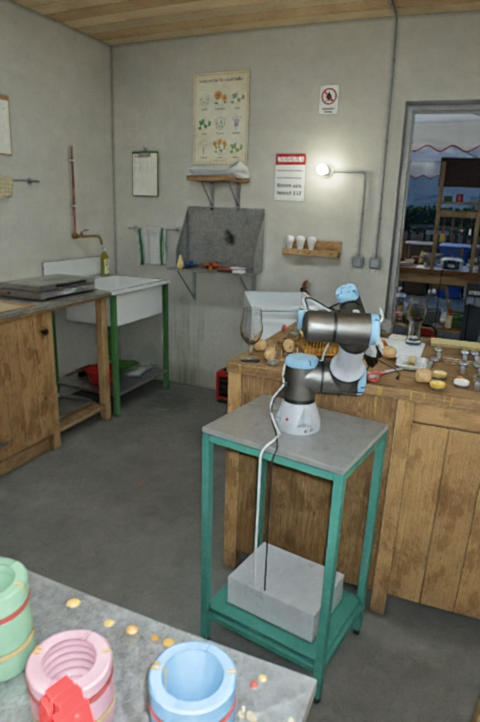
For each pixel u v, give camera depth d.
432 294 9.395
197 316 3.960
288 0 2.780
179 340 4.078
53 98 3.269
